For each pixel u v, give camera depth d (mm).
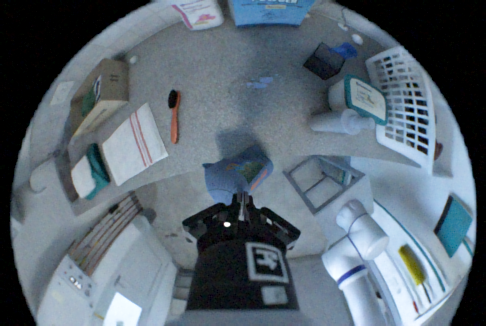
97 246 795
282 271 70
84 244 632
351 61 115
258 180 272
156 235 1845
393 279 505
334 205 585
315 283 1577
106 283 789
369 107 146
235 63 196
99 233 789
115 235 1073
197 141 336
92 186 316
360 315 277
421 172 253
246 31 113
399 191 490
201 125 309
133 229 1382
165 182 1352
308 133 309
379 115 147
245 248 75
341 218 582
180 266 2276
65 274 263
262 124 307
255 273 62
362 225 451
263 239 115
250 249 75
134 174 381
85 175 278
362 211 493
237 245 77
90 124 175
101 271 773
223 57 181
